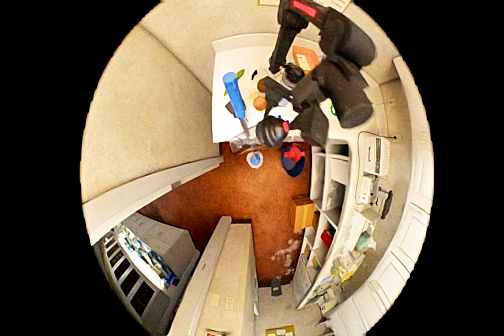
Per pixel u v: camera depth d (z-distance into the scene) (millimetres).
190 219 1663
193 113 688
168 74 310
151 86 223
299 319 886
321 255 1058
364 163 533
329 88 97
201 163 833
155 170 349
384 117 369
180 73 413
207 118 955
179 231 1537
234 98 183
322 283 811
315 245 1196
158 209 1669
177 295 695
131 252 770
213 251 922
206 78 688
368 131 494
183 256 1347
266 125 236
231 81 137
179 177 535
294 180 1502
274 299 1570
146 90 201
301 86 138
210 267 726
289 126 259
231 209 1596
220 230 1276
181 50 278
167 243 1150
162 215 1693
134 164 214
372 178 464
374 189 456
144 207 1700
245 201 1567
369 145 456
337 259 712
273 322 958
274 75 449
